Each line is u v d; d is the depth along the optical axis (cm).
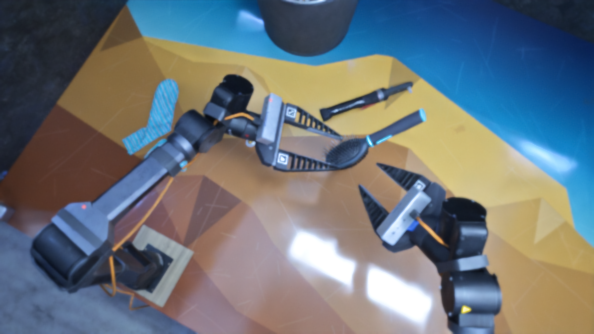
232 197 106.5
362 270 101.9
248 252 103.1
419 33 117.2
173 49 116.7
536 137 109.6
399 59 115.3
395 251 67.9
